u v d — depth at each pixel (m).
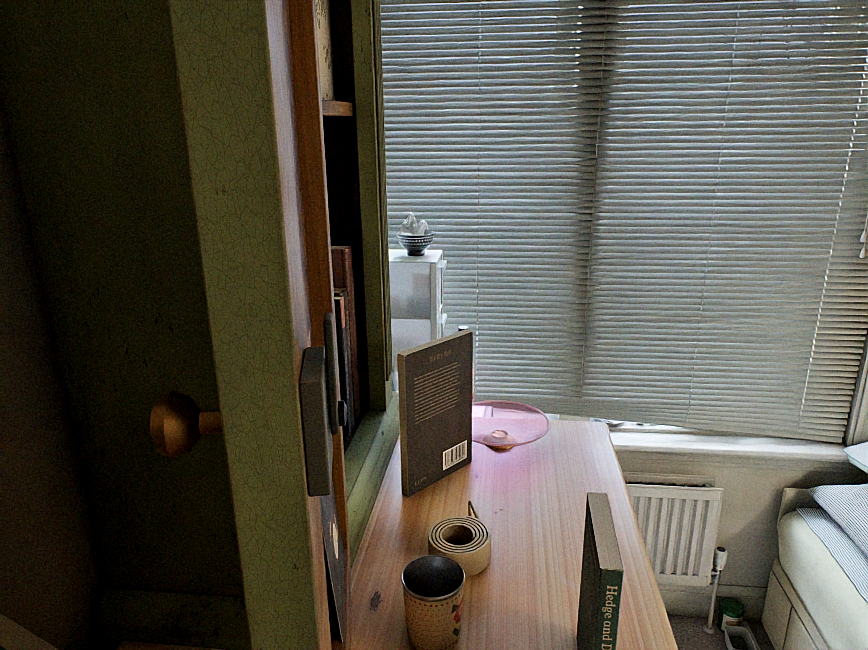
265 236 0.179
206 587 0.566
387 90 1.980
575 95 1.922
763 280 2.022
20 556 0.487
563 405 2.236
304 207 0.456
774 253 1.993
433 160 2.031
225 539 0.547
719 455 2.145
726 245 2.003
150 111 0.438
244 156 0.172
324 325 0.205
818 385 2.111
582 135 1.948
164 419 0.203
